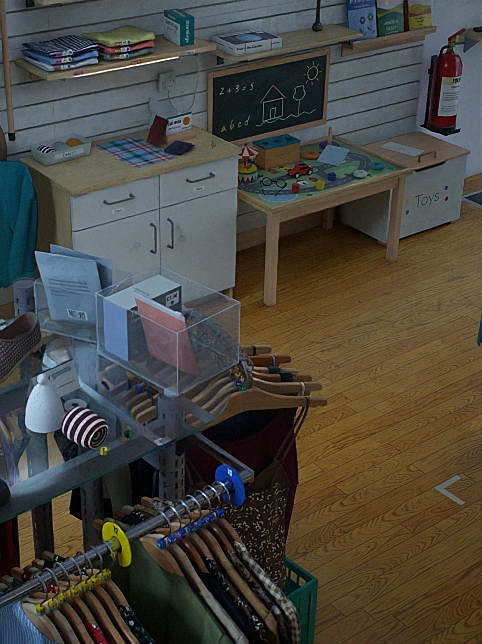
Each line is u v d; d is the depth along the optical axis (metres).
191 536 2.209
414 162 5.959
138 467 2.841
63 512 4.028
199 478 2.659
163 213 4.946
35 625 2.031
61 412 2.241
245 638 2.097
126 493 2.985
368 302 5.475
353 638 3.527
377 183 5.509
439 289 5.614
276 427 2.720
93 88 4.986
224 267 5.309
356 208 6.123
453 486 4.218
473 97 6.664
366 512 4.071
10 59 4.680
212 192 5.074
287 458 2.776
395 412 4.643
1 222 4.555
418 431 4.527
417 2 5.982
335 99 5.940
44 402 2.212
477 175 6.963
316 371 4.907
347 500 4.129
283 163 5.645
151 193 4.860
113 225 4.801
